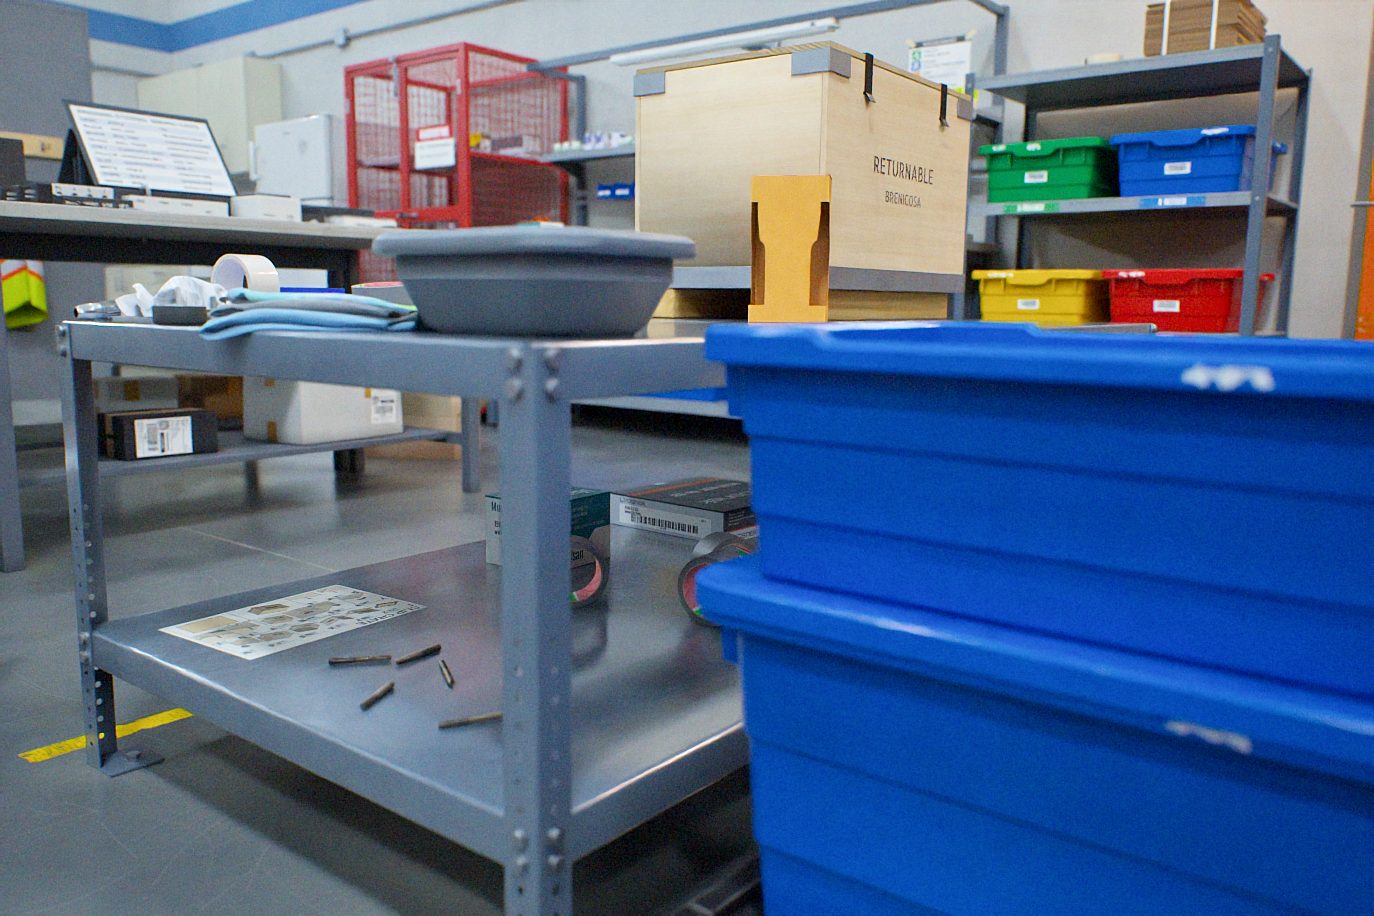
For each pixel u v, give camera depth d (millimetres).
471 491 3643
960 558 755
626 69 5634
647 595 1682
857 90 1976
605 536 1909
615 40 5659
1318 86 3735
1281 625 633
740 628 835
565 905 971
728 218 2047
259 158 6471
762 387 828
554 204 6060
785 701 851
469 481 3638
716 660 1382
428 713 1195
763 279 1895
